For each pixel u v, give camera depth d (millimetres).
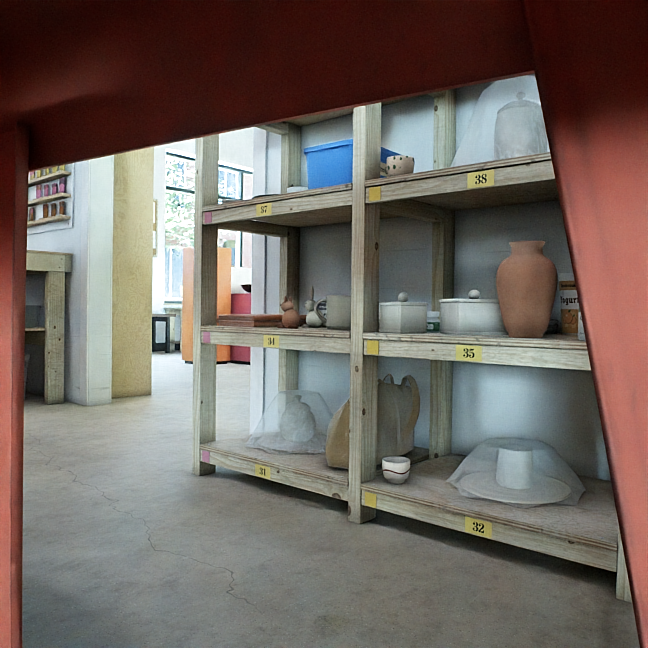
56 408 3091
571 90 106
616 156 103
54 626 973
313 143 2157
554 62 105
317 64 138
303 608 1050
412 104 1889
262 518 1506
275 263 2281
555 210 1601
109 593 1092
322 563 1241
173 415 2944
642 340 104
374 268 1497
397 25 126
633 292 104
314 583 1148
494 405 1714
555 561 1259
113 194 3436
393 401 1603
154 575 1171
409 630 980
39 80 193
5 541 224
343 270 2069
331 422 1610
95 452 2165
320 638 953
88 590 1102
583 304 104
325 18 135
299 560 1254
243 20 148
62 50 186
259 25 145
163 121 165
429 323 1524
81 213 3209
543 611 1045
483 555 1289
